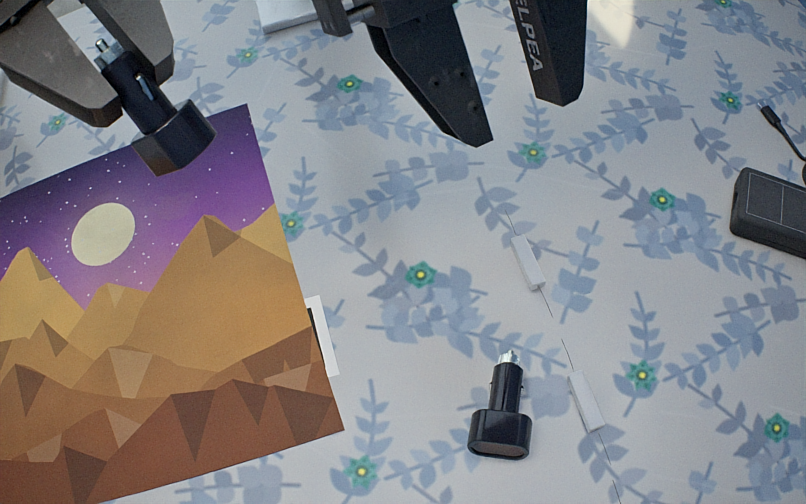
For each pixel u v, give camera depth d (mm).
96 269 532
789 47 606
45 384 487
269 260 525
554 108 578
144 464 454
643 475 429
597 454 439
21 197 576
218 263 526
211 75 626
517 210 532
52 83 282
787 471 417
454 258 516
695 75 589
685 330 475
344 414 465
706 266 498
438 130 574
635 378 462
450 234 526
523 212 531
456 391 468
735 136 554
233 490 444
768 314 475
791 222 483
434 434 455
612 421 449
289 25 645
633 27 622
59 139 606
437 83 312
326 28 303
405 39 300
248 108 600
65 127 613
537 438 448
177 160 311
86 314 513
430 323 493
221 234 539
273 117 594
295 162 568
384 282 510
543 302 494
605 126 565
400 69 328
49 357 497
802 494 407
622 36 616
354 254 523
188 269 526
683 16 628
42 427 470
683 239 510
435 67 311
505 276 506
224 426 465
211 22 663
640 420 447
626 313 485
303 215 543
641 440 441
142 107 304
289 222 541
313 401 470
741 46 606
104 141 599
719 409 445
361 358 484
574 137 562
